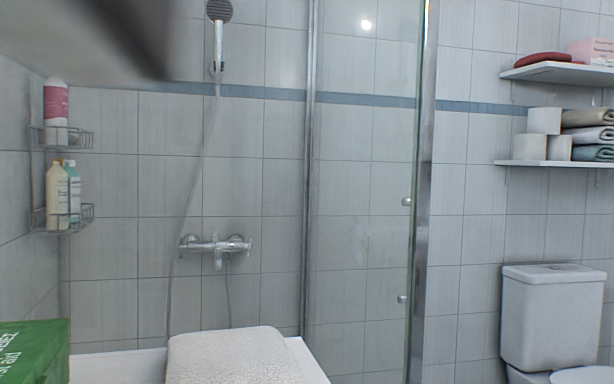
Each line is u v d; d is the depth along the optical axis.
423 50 0.790
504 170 1.800
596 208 1.944
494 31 1.737
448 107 1.708
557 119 1.638
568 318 1.718
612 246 1.985
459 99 1.719
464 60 1.711
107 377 0.599
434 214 1.728
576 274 1.709
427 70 0.791
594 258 1.963
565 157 1.661
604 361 2.025
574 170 1.895
